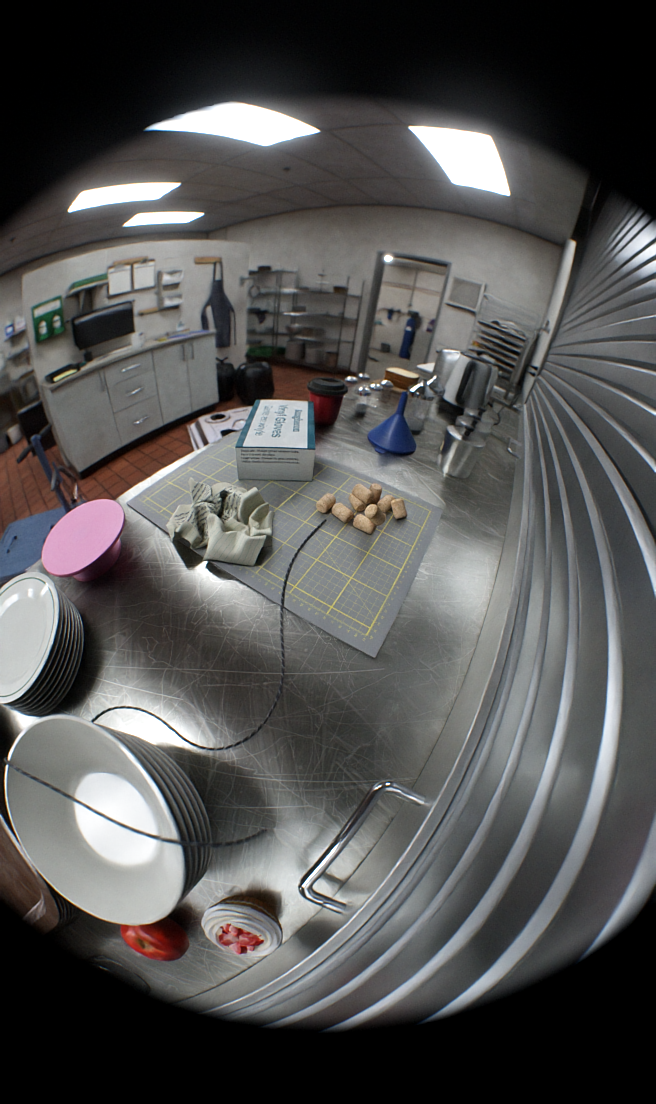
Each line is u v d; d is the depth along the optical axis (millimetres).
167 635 281
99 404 1534
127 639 268
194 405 2362
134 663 253
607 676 96
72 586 293
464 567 395
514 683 197
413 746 238
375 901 100
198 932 77
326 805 196
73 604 261
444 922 52
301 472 455
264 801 192
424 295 4784
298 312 3306
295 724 244
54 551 266
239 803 187
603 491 177
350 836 151
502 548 434
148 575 324
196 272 1680
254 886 132
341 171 874
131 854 93
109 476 1838
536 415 672
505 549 410
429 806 158
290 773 213
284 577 345
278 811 188
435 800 159
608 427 199
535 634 209
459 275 2088
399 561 383
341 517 406
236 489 423
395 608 335
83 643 251
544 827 67
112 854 86
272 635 300
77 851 70
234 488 425
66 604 231
